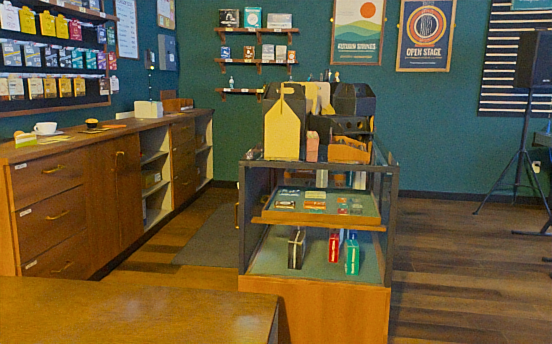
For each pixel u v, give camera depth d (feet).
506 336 7.443
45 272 7.132
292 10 15.054
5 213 6.359
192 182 14.125
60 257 7.497
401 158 15.620
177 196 12.840
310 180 9.854
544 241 11.872
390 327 7.599
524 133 13.496
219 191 16.229
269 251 6.698
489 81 14.644
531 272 9.937
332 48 15.070
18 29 7.481
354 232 6.553
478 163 15.308
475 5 14.277
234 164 16.507
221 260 10.105
